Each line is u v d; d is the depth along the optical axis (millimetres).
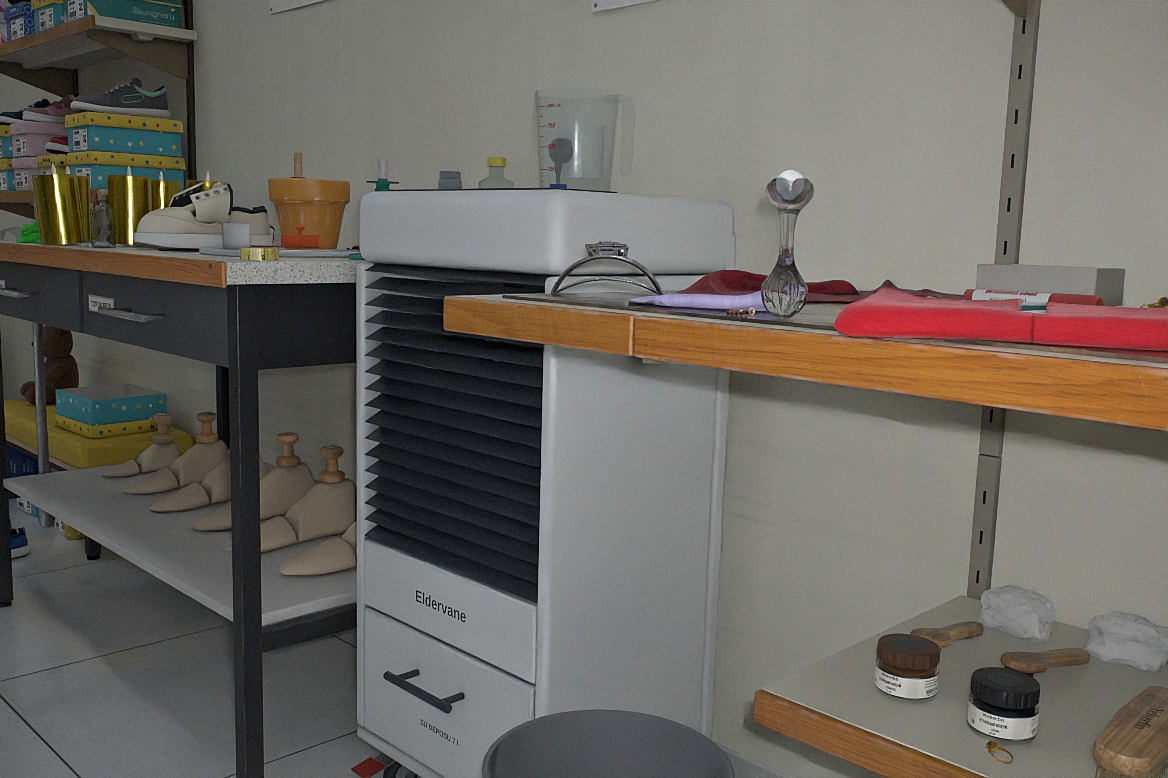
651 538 1398
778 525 1529
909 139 1338
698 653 1501
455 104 1974
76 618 2291
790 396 1496
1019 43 1220
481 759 1394
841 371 687
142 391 2916
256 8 2464
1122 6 1151
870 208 1385
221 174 2651
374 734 1587
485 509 1350
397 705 1526
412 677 1473
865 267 1397
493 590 1352
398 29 2081
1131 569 1190
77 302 1860
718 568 1510
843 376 686
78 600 2399
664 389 1380
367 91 2173
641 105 1650
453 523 1427
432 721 1467
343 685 1996
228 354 1466
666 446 1397
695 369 1420
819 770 1512
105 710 1867
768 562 1546
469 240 1327
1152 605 1177
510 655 1335
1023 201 1241
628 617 1385
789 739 1545
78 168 2640
